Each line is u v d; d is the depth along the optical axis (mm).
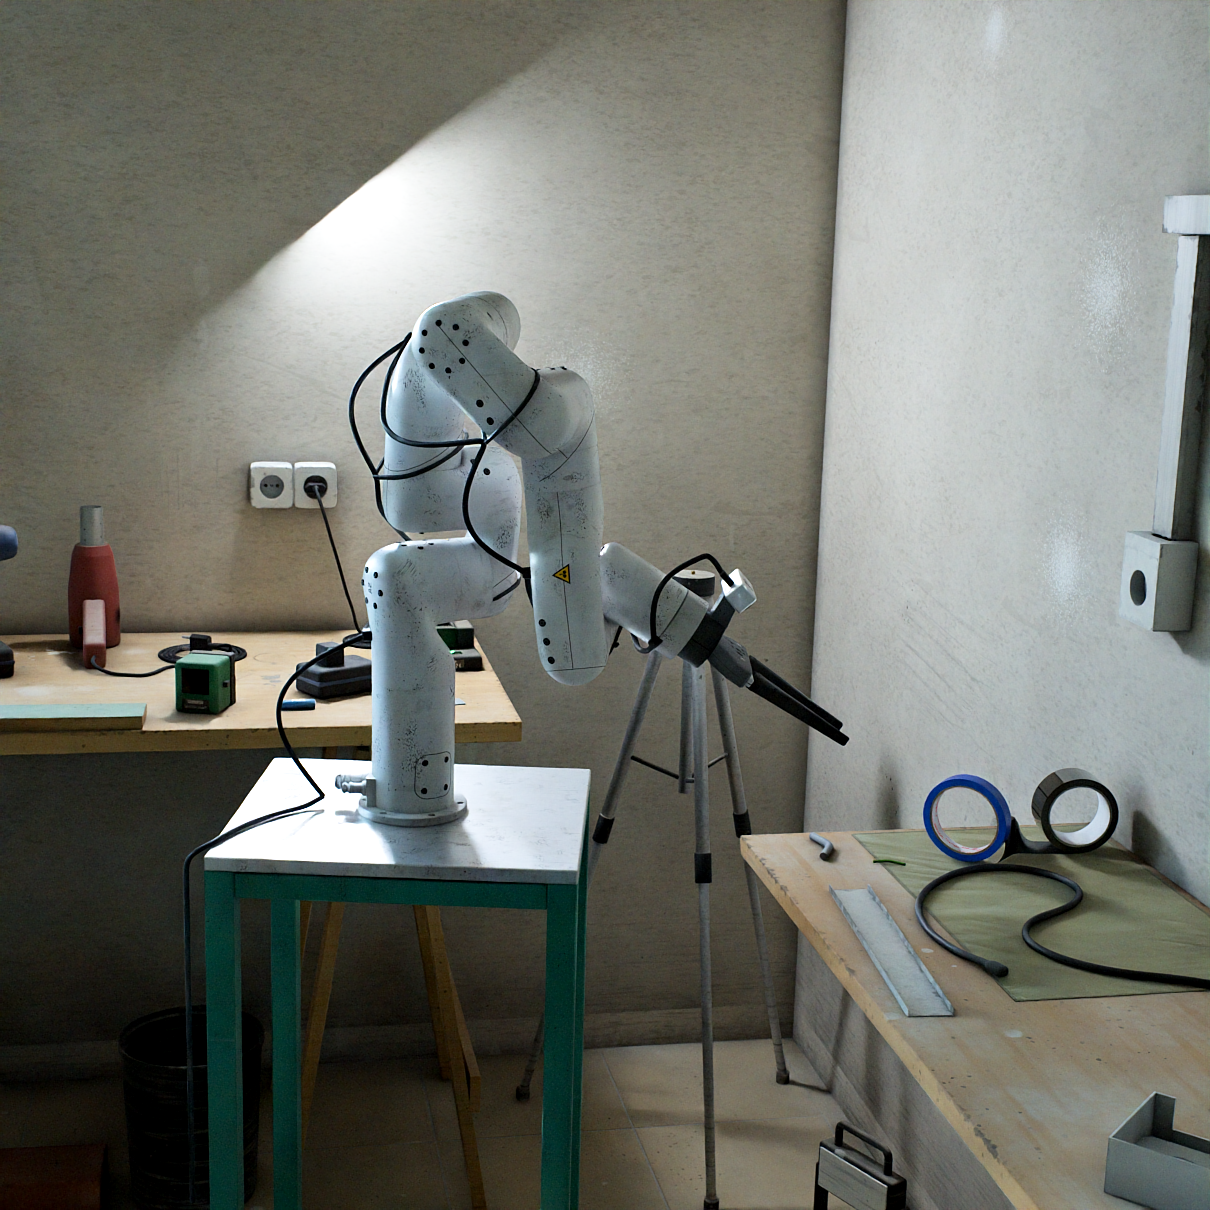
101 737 2513
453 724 2125
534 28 3017
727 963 3432
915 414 2815
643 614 2012
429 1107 3180
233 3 2923
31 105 2899
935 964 1803
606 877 3351
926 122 2756
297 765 2138
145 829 3173
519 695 3249
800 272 3185
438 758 2106
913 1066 1612
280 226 3008
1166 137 2047
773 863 2072
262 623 3137
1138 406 2118
